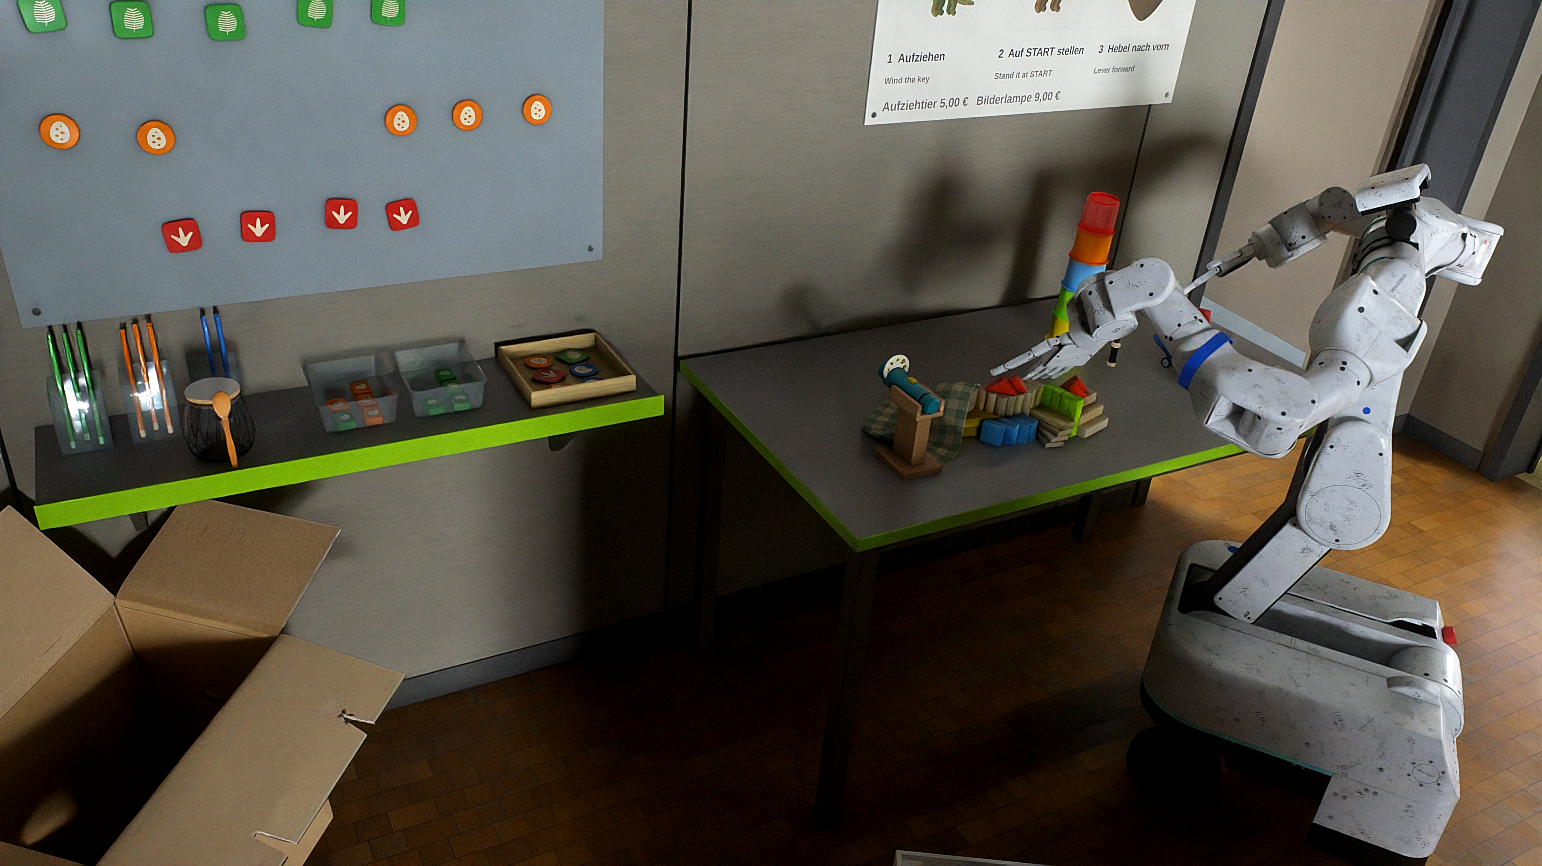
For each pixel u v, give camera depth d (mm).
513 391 2151
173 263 1894
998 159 2627
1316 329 1885
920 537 2074
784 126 2327
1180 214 2997
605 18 2055
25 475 1956
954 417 2221
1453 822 2487
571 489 2499
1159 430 2335
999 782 2490
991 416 2247
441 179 2036
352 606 2379
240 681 2022
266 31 1800
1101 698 2743
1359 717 2188
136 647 2039
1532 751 2696
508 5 1951
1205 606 2451
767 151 2336
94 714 1974
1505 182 3591
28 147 1724
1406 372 3882
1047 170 2712
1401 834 2238
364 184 1978
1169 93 2770
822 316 2601
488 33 1957
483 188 2079
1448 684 2294
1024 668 2816
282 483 1883
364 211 1999
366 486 2266
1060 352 2073
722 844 2294
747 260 2436
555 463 2449
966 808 2420
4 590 1840
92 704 1965
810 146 2378
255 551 2023
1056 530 3347
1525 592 3251
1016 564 3187
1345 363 1809
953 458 2173
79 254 1823
